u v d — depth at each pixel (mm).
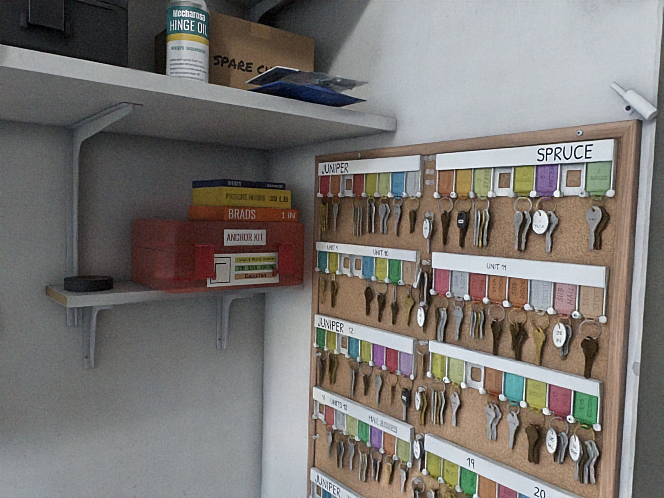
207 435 1214
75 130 984
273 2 1129
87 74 625
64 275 1008
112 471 1088
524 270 729
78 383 1036
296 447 1194
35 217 972
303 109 814
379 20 966
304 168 1151
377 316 971
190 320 1170
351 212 1022
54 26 589
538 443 722
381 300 947
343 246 1023
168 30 843
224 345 1211
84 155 1016
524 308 743
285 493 1231
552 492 703
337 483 1057
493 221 779
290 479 1214
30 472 995
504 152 750
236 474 1268
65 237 1005
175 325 1150
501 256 770
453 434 843
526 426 744
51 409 1010
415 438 893
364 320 999
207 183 1037
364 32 998
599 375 665
